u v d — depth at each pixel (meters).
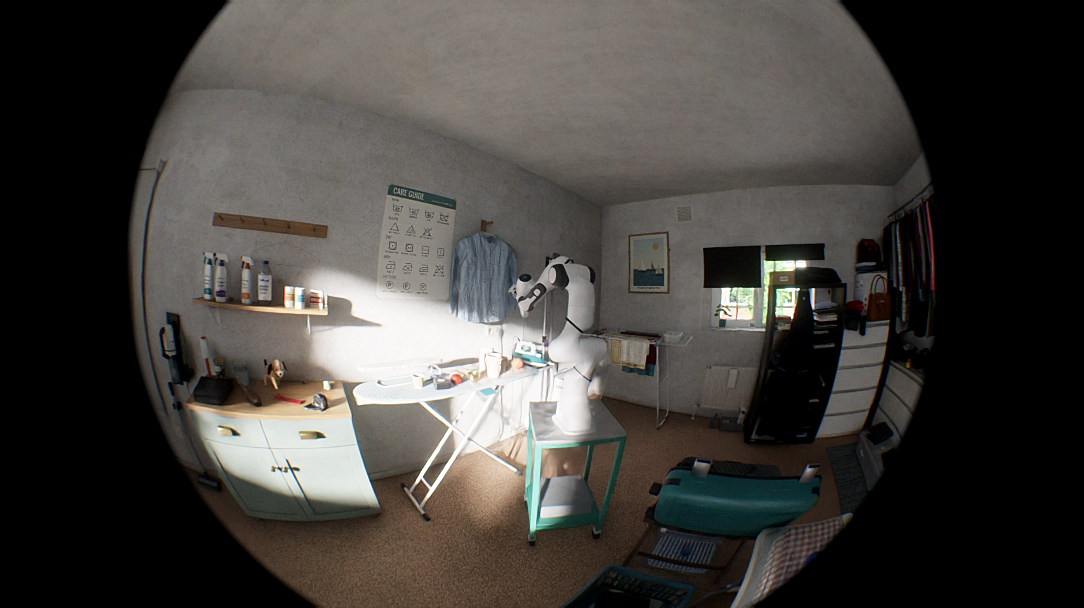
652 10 0.537
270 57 0.410
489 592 0.388
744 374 1.765
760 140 1.152
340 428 0.738
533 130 1.577
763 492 0.245
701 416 2.048
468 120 1.446
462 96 1.196
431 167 1.561
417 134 1.465
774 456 0.970
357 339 1.194
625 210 2.985
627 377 2.766
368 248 1.271
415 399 0.976
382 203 1.327
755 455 1.109
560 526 0.783
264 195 0.776
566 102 1.255
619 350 2.451
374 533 0.595
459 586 0.398
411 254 1.472
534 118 1.435
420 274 1.514
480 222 1.864
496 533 0.837
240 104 0.490
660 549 0.577
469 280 1.660
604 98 1.181
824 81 0.366
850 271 1.054
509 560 0.633
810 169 1.175
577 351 0.983
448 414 1.584
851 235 1.040
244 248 0.701
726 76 0.757
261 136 0.688
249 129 0.607
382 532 0.628
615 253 3.049
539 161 2.050
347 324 1.158
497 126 1.530
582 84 1.087
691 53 0.704
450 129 1.539
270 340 0.795
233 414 0.342
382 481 1.075
